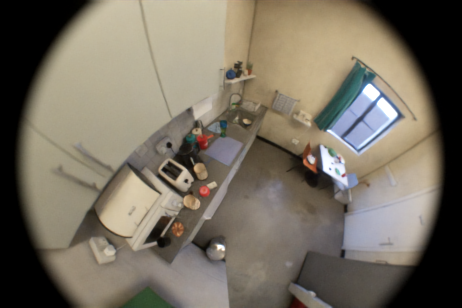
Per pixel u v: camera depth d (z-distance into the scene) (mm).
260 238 1294
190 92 428
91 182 155
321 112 1156
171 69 265
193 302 235
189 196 663
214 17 197
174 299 204
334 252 981
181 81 342
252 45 935
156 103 303
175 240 558
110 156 211
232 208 1552
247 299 701
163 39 155
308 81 982
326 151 1471
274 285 821
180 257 638
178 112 436
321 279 525
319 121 1284
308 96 1154
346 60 432
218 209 1527
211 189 813
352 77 480
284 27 541
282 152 2307
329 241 1136
